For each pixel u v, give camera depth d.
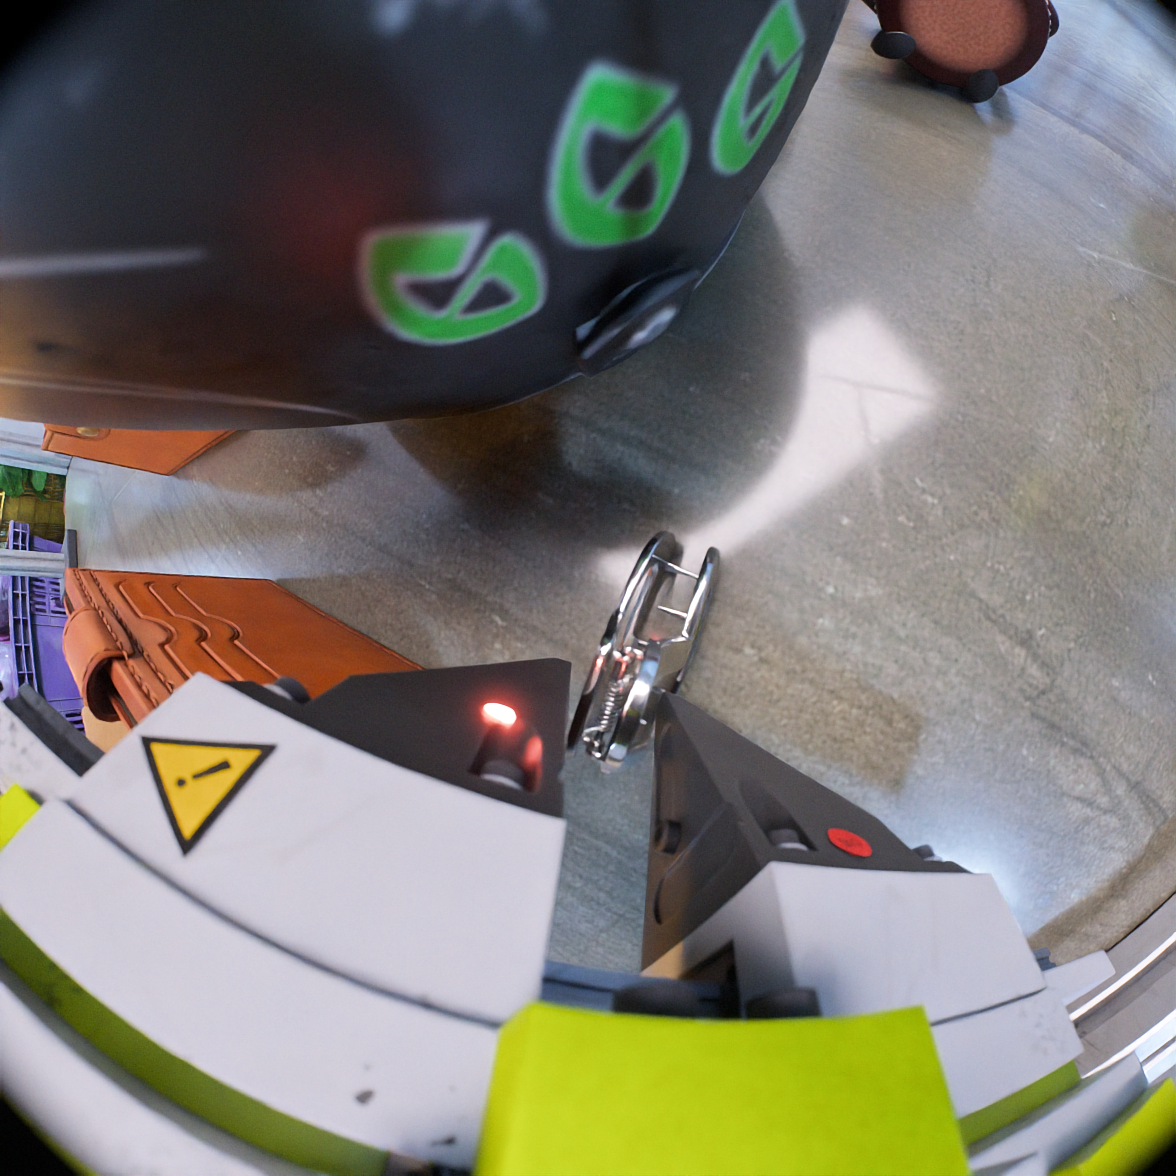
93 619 0.069
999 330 0.096
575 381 0.132
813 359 0.113
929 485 0.103
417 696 0.059
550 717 0.069
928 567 0.103
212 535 0.187
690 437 0.122
